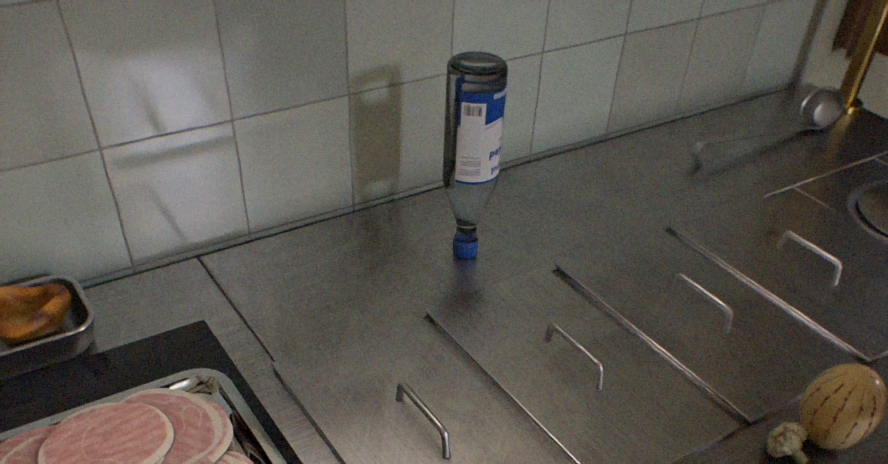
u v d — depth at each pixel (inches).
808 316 37.22
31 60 30.72
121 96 33.29
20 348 31.62
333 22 36.22
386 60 38.82
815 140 50.74
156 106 34.31
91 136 33.63
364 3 36.45
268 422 31.19
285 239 40.57
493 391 33.28
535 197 44.44
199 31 33.36
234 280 37.97
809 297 38.28
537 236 41.67
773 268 39.89
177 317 35.86
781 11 51.85
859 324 36.94
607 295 37.76
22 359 32.08
